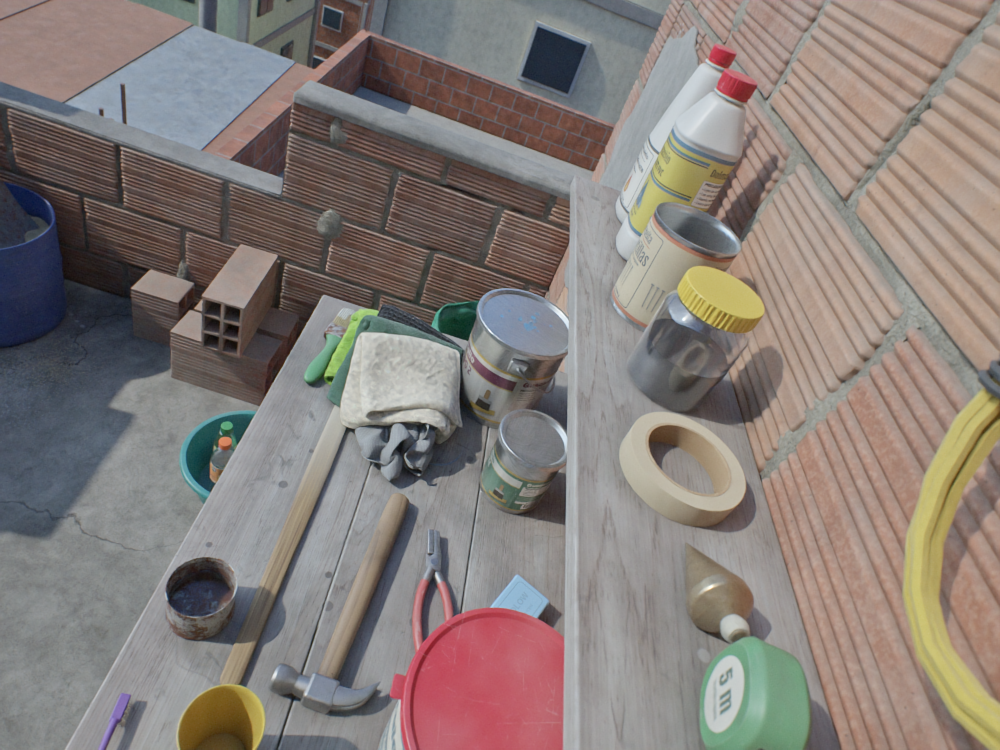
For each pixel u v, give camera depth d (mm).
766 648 376
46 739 1299
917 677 387
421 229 1972
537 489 976
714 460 572
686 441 586
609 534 489
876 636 422
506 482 971
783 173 764
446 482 1018
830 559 485
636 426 557
